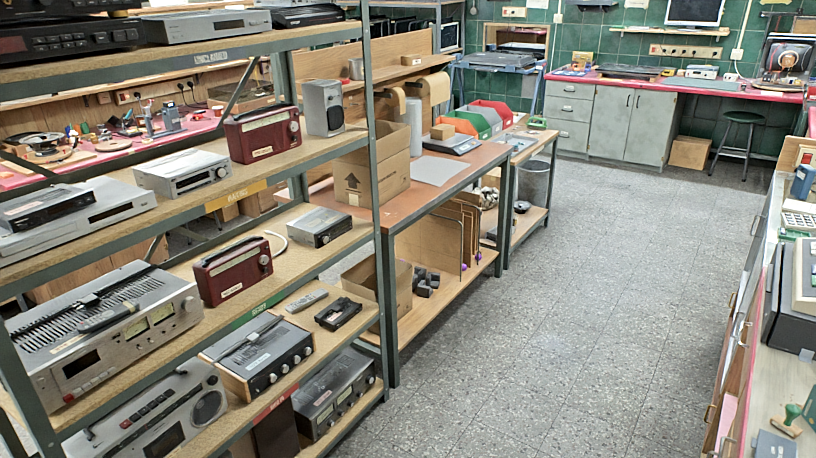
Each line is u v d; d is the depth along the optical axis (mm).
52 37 962
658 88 4488
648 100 4600
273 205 4116
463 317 2902
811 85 4354
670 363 2536
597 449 2098
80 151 2967
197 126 3458
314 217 1887
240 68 4354
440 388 2418
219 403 1598
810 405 1045
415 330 2509
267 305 1560
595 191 4453
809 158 2208
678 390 2376
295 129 1577
